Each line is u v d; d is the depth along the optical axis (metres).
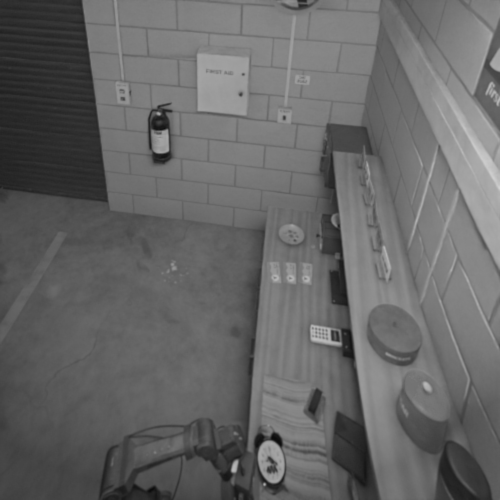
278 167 3.506
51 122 3.826
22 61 3.596
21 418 2.643
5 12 3.432
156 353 2.915
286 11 2.838
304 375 1.959
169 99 3.375
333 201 2.949
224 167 3.593
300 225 2.718
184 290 3.322
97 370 2.824
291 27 2.959
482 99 1.340
